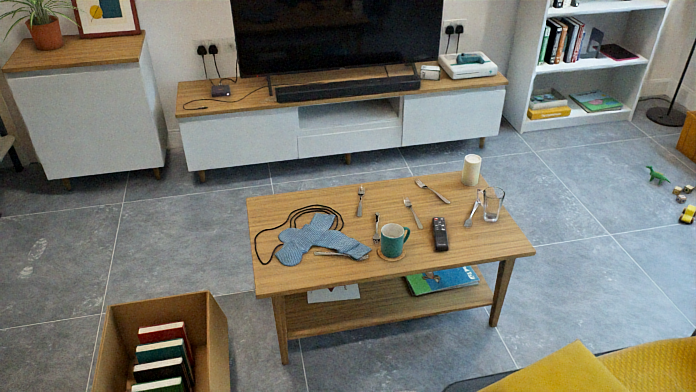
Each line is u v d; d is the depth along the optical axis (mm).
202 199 2975
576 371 1395
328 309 2157
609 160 3271
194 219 2837
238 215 2862
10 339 2220
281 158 3050
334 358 2140
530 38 3250
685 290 2422
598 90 3787
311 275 1871
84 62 2596
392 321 2120
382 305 2173
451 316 2308
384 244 1903
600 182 3088
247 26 2796
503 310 2333
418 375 2076
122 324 2027
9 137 3053
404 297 2206
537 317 2301
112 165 2945
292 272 1883
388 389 2028
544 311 2328
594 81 3766
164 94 3205
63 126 2763
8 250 2651
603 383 1363
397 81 2931
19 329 2261
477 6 3295
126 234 2743
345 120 3060
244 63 2907
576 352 1457
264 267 1904
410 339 2212
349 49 2985
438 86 3012
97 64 2614
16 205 2939
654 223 2795
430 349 2172
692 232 2738
